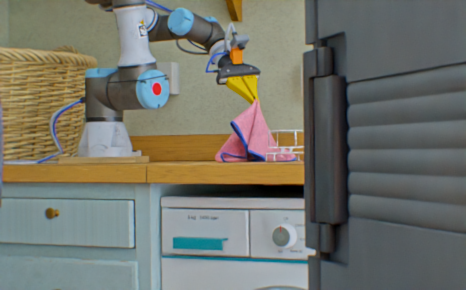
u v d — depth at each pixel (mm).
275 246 2450
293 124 3068
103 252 2626
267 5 3106
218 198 2520
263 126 2757
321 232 1464
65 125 3325
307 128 1508
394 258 1225
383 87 1253
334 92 1408
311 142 1501
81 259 2646
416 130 1166
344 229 1428
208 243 2498
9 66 2901
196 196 2592
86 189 2649
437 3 1109
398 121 1218
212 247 2493
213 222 2522
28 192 2731
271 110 3099
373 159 1286
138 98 2716
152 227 2571
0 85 2895
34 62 2951
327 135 1445
